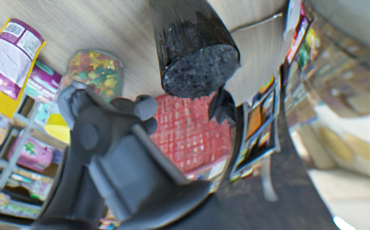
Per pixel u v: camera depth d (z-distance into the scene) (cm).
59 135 22.5
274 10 11.4
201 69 7.6
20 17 32.2
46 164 103.9
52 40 32.6
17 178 77.1
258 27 14.9
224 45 7.0
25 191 87.6
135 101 6.2
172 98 30.1
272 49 13.2
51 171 114.3
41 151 109.0
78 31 29.0
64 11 27.7
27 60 27.3
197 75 7.8
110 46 28.4
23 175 77.5
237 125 49.9
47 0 27.7
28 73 26.6
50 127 20.8
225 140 11.5
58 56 34.7
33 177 79.3
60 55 34.3
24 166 107.0
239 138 33.5
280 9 9.9
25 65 26.6
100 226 41.0
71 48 32.0
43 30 31.9
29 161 101.9
